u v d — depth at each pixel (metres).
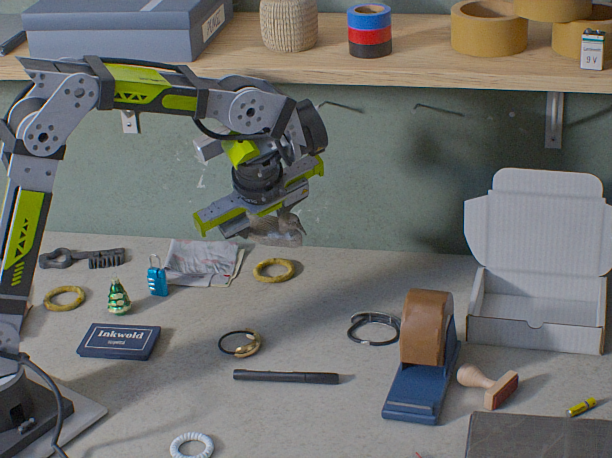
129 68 1.209
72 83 1.129
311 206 1.670
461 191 1.599
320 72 1.297
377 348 1.422
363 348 1.424
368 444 1.248
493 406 1.285
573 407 1.265
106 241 1.735
